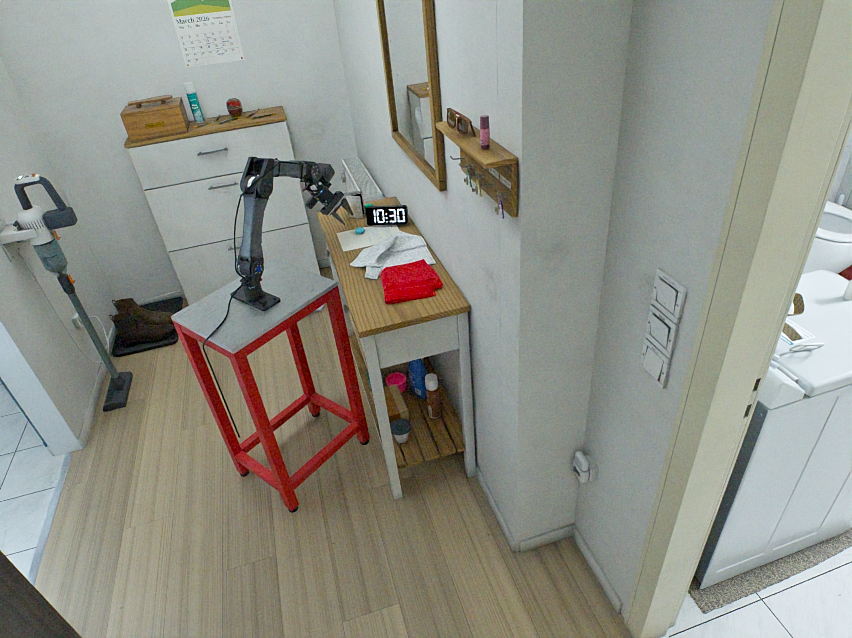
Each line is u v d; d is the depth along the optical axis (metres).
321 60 3.015
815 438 1.424
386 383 2.366
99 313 3.088
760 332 0.976
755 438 1.353
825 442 1.453
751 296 0.916
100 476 2.358
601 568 1.776
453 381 2.240
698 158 0.944
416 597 1.813
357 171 2.923
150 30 2.716
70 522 2.173
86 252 3.110
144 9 2.663
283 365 2.874
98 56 2.710
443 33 1.377
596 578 1.811
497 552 1.919
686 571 1.436
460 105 1.384
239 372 1.708
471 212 1.504
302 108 3.121
